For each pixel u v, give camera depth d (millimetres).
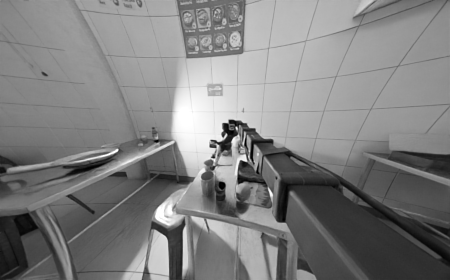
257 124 1208
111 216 1259
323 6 889
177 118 1372
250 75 1076
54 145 1830
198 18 1029
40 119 1710
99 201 1458
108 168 841
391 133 1043
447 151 1039
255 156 210
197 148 1453
